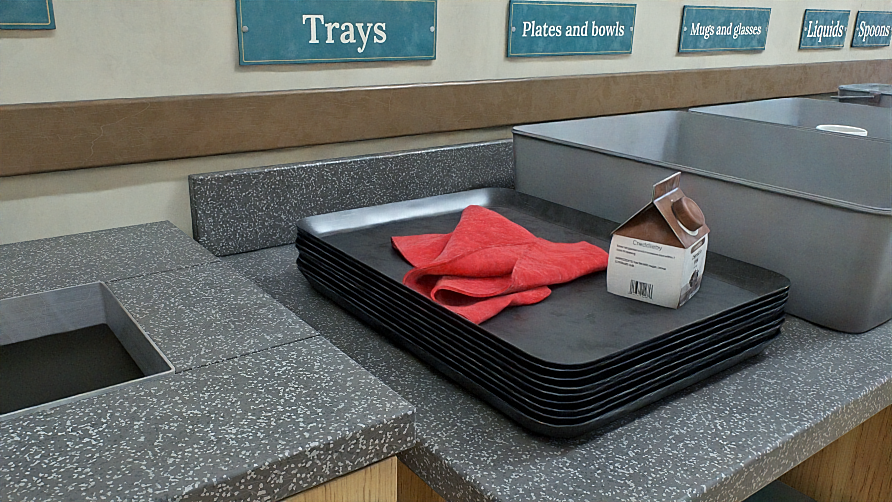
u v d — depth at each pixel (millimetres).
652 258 630
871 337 706
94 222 799
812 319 731
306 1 870
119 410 456
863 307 698
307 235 754
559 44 1133
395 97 968
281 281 806
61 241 760
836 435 592
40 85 733
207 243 860
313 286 777
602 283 687
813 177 1072
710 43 1361
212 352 533
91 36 748
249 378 498
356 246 771
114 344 834
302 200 920
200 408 460
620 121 1173
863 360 659
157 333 560
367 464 457
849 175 1031
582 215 848
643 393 548
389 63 967
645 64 1276
